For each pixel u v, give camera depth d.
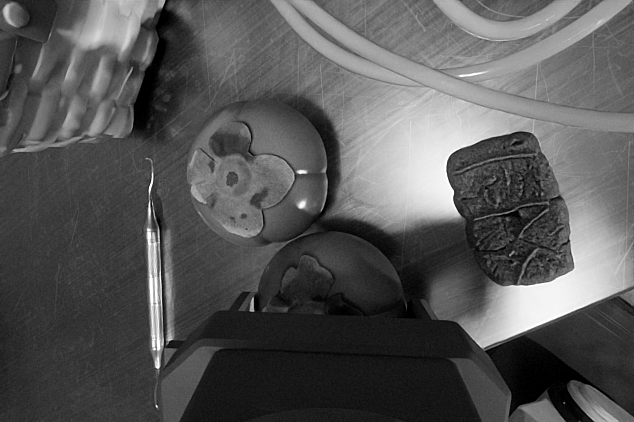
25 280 0.365
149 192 0.304
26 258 0.362
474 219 0.231
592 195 0.218
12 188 0.359
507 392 0.155
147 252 0.304
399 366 0.147
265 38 0.269
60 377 0.362
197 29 0.285
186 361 0.155
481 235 0.231
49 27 0.198
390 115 0.248
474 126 0.234
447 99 0.237
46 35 0.198
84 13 0.220
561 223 0.218
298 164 0.222
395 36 0.243
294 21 0.253
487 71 0.221
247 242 0.240
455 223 0.242
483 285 0.240
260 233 0.235
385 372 0.143
